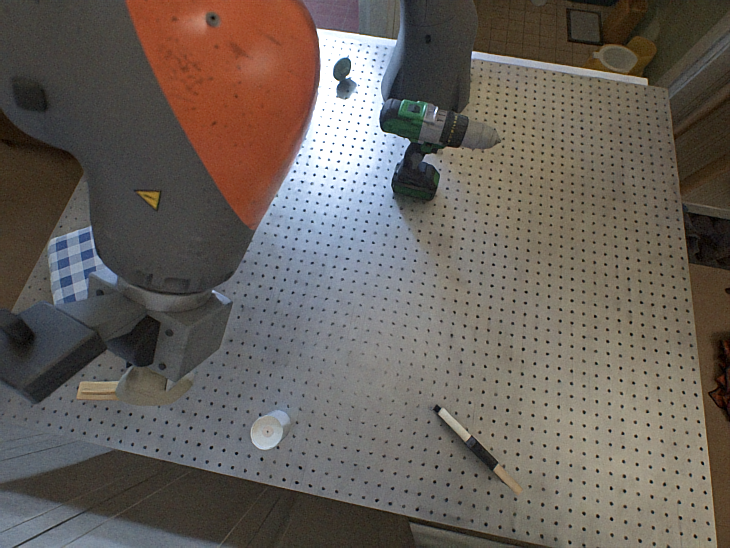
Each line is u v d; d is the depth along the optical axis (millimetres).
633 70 1607
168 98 142
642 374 624
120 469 867
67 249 643
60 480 748
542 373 624
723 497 1204
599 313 660
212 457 579
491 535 1168
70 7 130
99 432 590
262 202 209
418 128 539
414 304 664
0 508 605
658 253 700
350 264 689
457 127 529
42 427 592
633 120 807
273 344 639
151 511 705
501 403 608
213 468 573
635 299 669
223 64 145
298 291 671
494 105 818
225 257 218
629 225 720
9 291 1432
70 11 130
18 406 602
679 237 711
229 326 649
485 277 682
